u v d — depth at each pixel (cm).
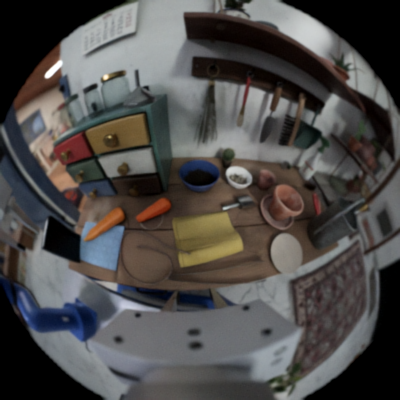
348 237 116.3
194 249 28.4
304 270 96.2
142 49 13.2
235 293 87.7
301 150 49.4
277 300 81.6
